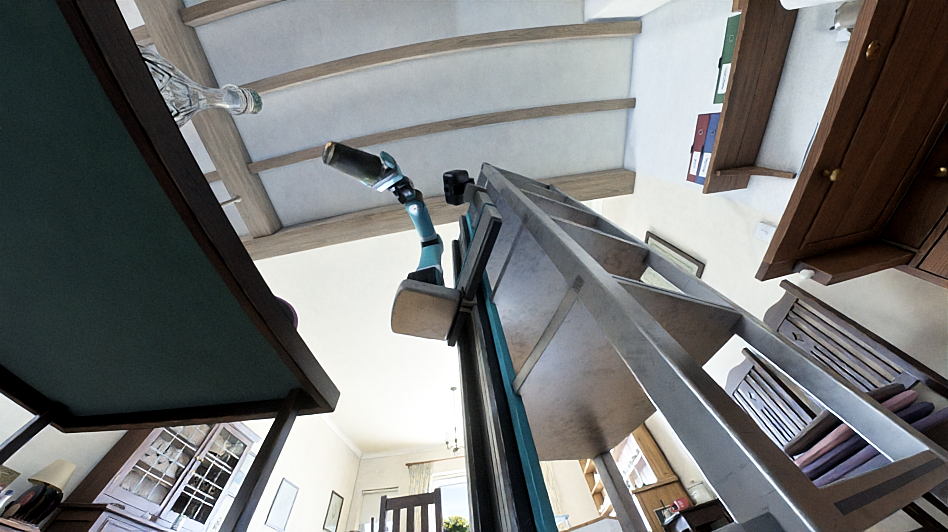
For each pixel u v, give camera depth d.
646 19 1.568
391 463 4.920
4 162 0.229
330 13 1.500
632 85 1.875
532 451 0.343
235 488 2.386
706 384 0.175
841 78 0.323
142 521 1.309
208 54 1.503
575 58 1.782
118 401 0.466
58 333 0.362
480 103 1.889
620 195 2.164
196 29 1.422
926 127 0.365
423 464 4.761
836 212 0.444
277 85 1.591
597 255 0.612
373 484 4.594
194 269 0.334
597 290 0.294
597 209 2.802
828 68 0.781
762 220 1.154
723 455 0.139
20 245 0.280
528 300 0.658
